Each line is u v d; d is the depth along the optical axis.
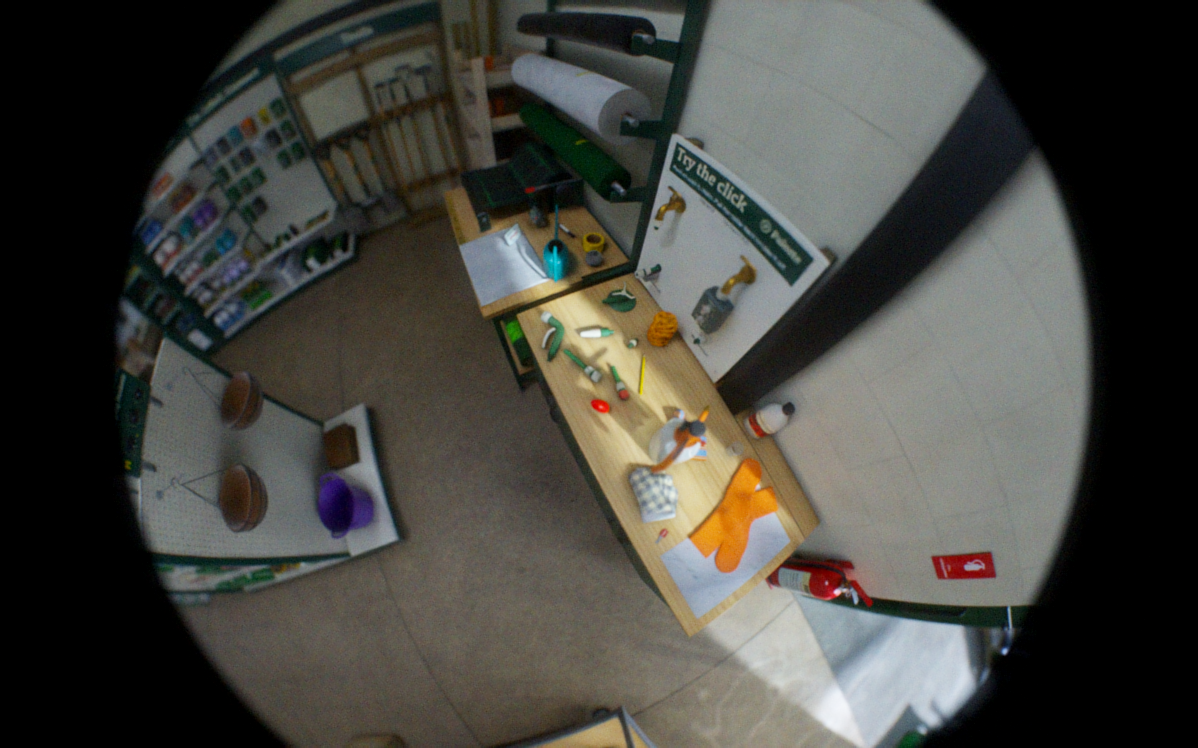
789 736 0.877
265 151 1.065
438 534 1.456
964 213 0.206
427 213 2.498
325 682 0.777
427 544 1.418
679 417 0.963
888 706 0.812
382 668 0.976
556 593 1.396
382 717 0.777
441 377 1.891
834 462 0.751
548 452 1.757
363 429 1.520
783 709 1.013
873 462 0.610
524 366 1.795
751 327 0.791
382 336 1.977
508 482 1.651
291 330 1.900
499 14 1.270
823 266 0.511
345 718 0.670
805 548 0.978
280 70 0.669
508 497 1.612
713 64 0.526
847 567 0.754
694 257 0.887
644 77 0.747
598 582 1.446
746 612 1.386
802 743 0.818
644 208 1.056
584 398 1.002
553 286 1.225
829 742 0.766
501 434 1.773
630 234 1.342
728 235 0.721
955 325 0.330
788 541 0.830
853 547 0.724
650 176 0.933
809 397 0.783
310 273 2.025
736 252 0.724
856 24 0.195
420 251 2.396
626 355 1.089
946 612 0.418
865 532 0.668
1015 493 0.211
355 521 1.129
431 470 1.618
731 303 0.753
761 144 0.570
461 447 1.706
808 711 0.971
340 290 2.142
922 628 1.148
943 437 0.399
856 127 0.347
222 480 0.545
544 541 1.524
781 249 0.591
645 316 1.176
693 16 0.422
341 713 0.682
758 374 0.836
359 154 1.762
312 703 0.631
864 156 0.369
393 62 1.265
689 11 0.413
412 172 2.115
